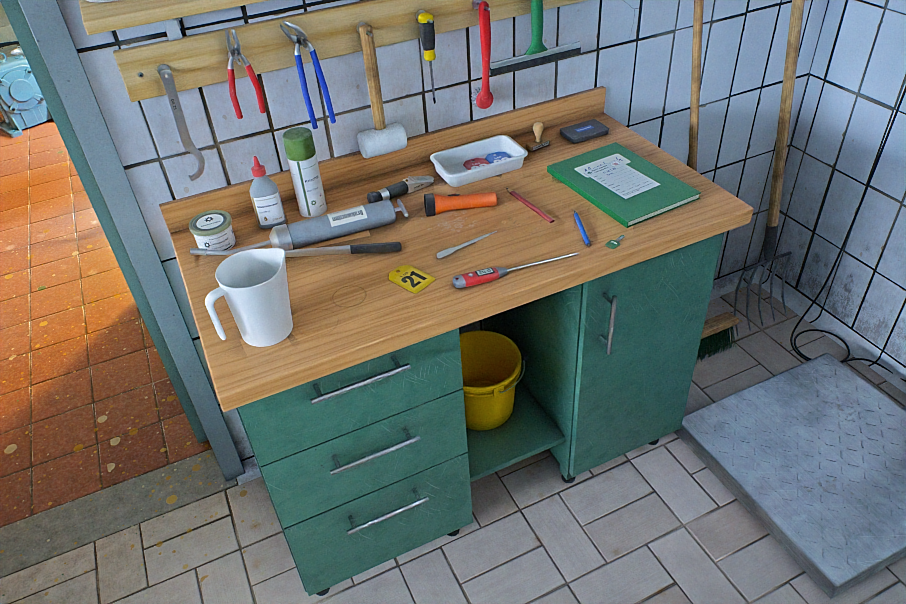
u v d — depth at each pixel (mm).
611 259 1455
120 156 1503
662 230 1518
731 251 2633
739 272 2732
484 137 1846
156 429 2343
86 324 2786
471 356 2022
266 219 1596
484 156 1809
